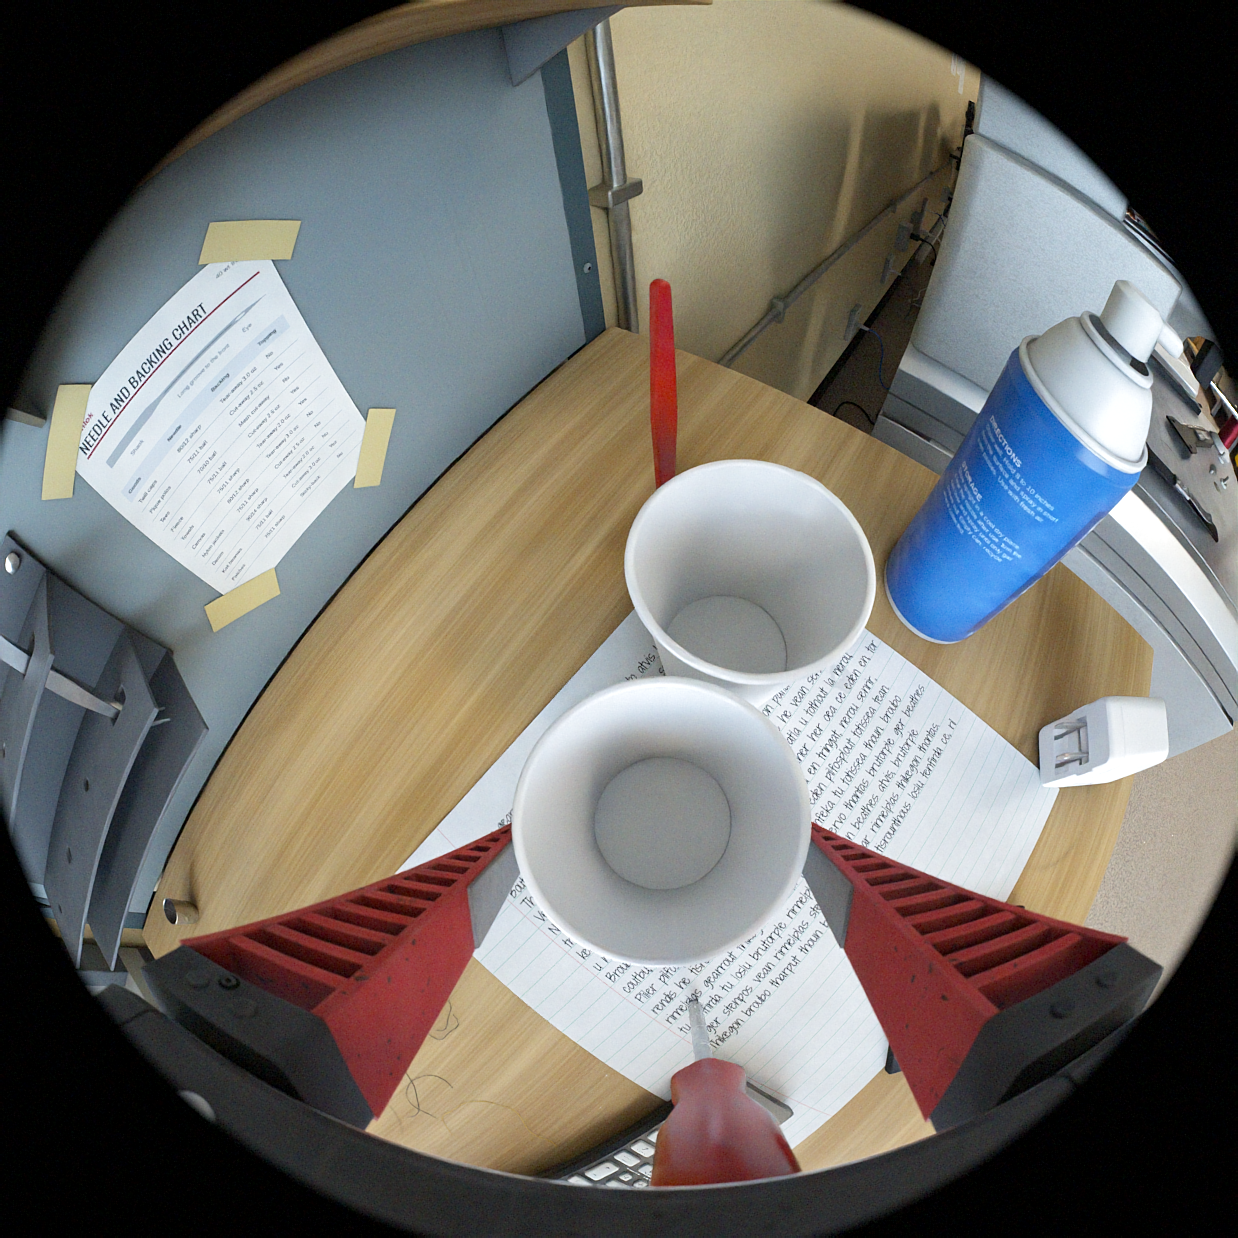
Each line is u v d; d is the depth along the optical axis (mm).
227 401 153
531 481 291
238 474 177
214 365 137
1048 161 151
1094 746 155
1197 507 266
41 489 80
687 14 172
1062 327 95
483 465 300
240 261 117
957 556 179
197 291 108
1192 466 309
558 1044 172
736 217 466
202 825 218
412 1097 155
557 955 190
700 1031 137
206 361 132
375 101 103
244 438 171
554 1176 122
